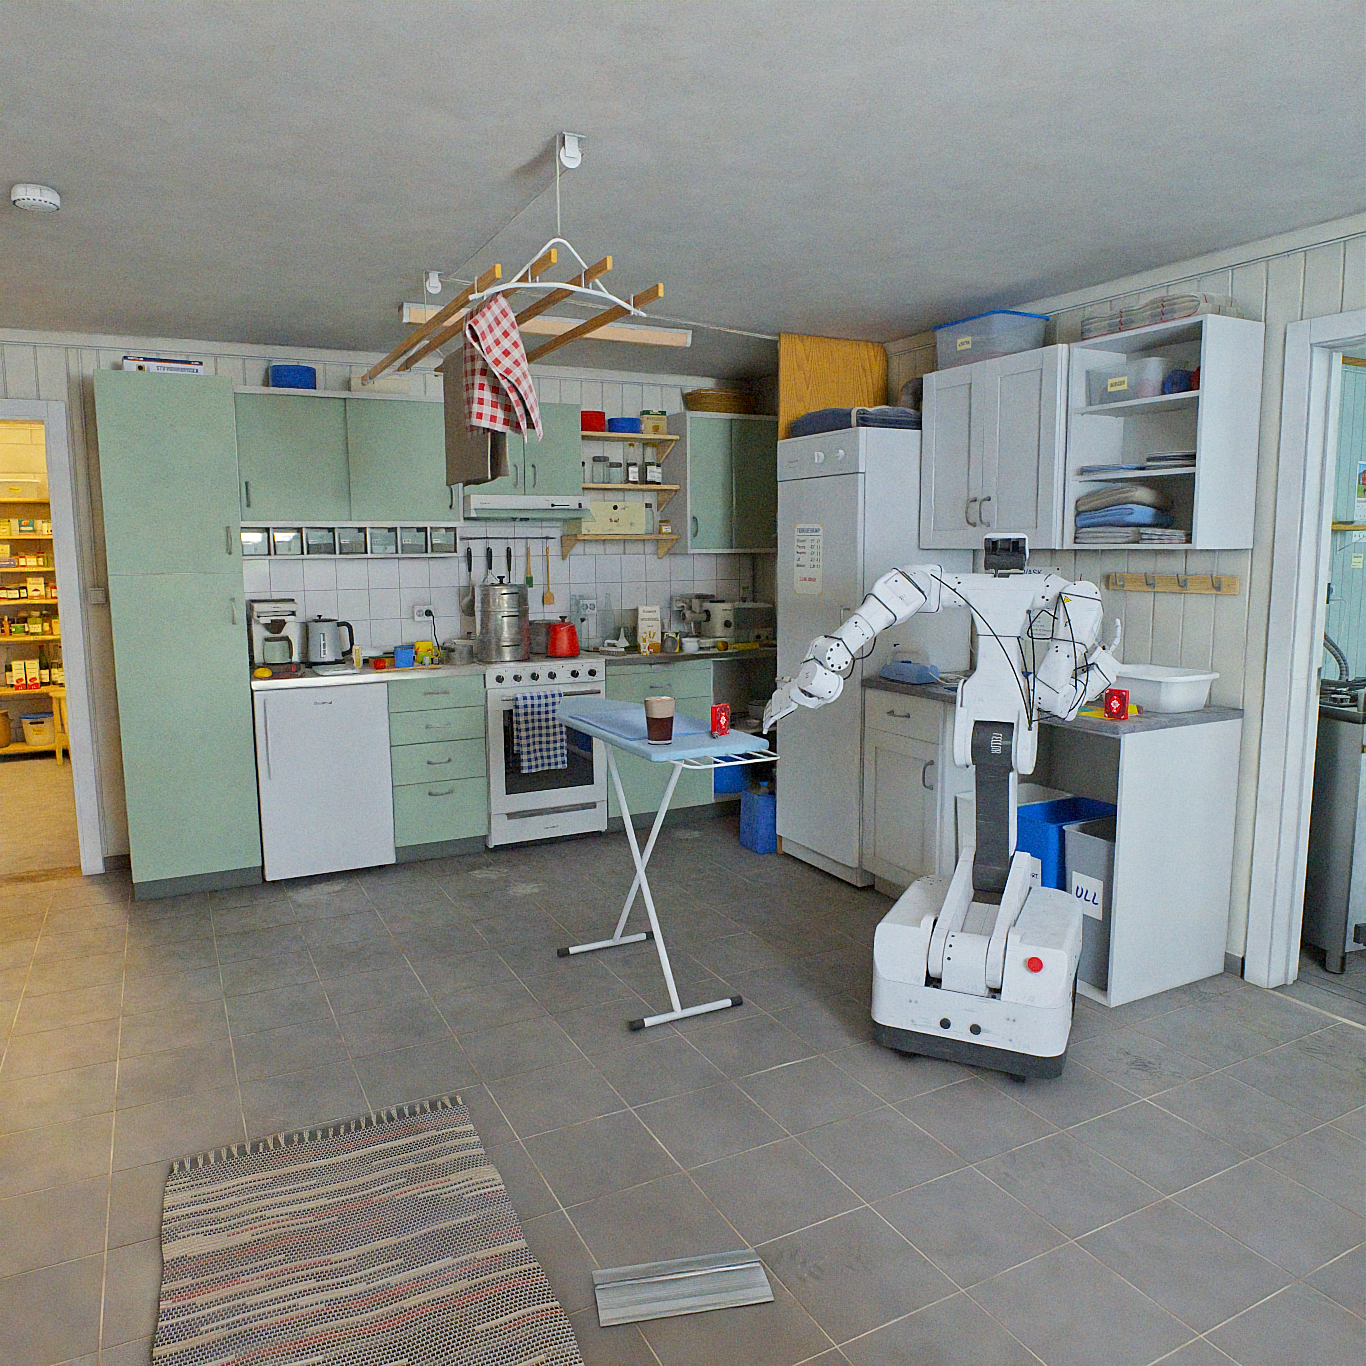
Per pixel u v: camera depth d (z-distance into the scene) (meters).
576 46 1.877
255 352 4.595
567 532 5.366
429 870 4.569
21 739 7.211
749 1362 1.783
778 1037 2.987
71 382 4.295
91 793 4.493
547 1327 1.855
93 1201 2.234
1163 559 3.511
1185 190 2.661
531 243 3.112
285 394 4.412
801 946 3.667
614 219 2.890
